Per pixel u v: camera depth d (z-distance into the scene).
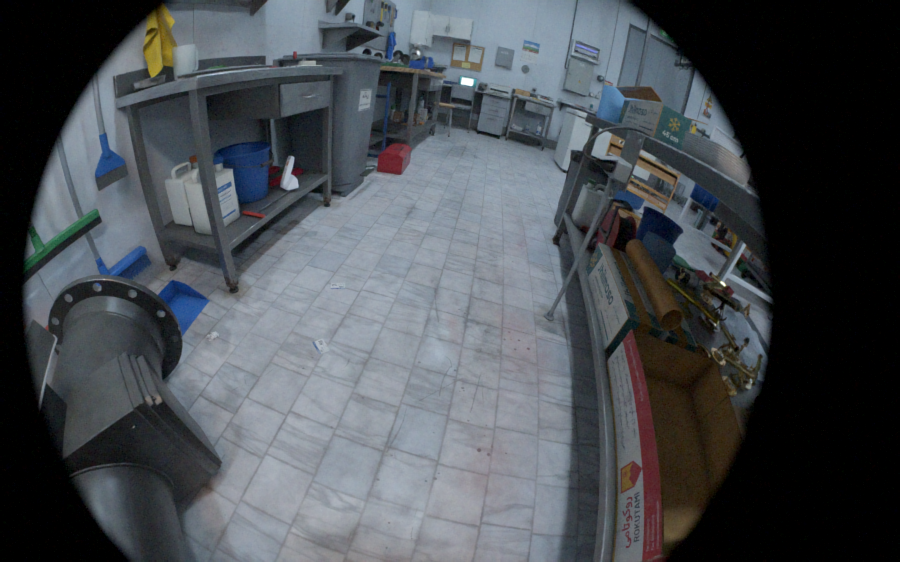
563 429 0.849
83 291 0.514
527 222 2.010
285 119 1.832
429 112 4.862
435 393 0.933
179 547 0.346
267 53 1.376
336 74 1.415
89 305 0.525
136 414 0.356
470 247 1.636
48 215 0.572
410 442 0.800
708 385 0.613
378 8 2.267
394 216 1.822
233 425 0.761
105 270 0.854
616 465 0.536
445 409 0.892
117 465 0.337
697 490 0.442
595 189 1.439
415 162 2.782
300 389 0.891
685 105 3.330
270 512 0.599
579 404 0.924
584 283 1.109
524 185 2.697
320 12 1.611
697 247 2.521
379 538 0.590
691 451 0.535
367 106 1.751
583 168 1.494
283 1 1.241
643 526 0.346
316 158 1.813
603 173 1.563
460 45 4.233
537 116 4.667
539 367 1.043
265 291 1.207
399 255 1.500
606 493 0.491
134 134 0.795
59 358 0.414
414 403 0.899
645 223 1.325
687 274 1.224
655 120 0.739
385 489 0.690
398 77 2.867
